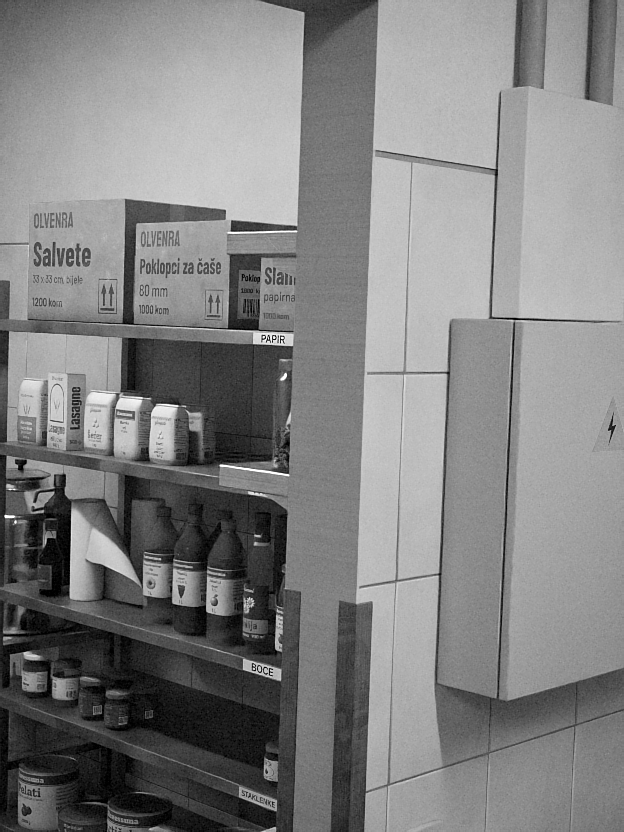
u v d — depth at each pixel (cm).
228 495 376.3
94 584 359.0
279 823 178.0
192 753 328.9
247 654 308.8
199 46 379.4
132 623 335.3
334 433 169.7
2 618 374.4
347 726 169.4
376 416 168.1
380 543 170.3
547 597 176.2
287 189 357.8
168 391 392.3
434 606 178.7
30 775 369.9
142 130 397.0
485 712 188.1
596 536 183.2
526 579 172.8
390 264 167.9
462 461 175.4
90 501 363.3
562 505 177.1
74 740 409.9
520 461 170.0
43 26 428.2
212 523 381.1
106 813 363.9
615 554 186.7
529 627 174.0
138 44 397.2
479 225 179.5
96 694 350.9
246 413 370.6
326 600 171.4
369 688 170.7
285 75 357.2
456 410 175.9
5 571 389.5
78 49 416.4
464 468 175.3
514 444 169.9
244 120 368.1
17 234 440.6
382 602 171.4
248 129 367.1
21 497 395.2
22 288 439.6
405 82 167.3
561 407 175.3
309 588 173.4
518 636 172.4
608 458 183.8
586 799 207.4
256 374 367.6
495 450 171.9
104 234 345.2
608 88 191.2
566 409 176.1
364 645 169.4
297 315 173.5
